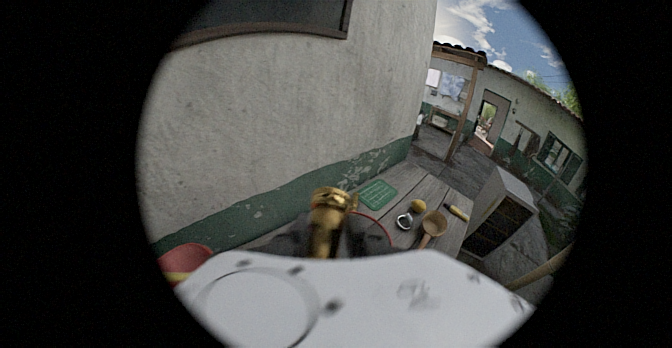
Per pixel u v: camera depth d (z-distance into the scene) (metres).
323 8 0.176
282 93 0.261
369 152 0.628
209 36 0.064
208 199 0.205
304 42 0.220
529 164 2.378
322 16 0.191
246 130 0.238
